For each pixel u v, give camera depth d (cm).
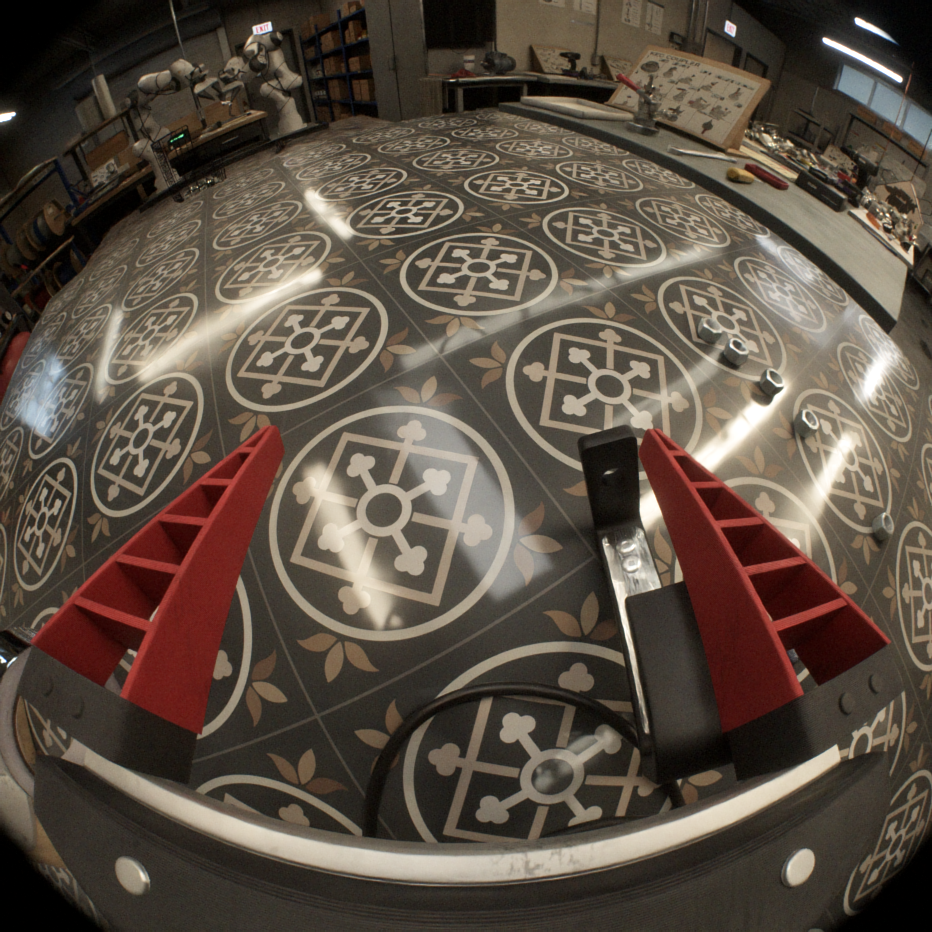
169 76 73.4
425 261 31.9
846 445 21.5
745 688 5.1
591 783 13.0
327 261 33.1
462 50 173.5
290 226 38.8
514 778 13.5
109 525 19.7
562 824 12.0
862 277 35.6
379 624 17.3
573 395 23.8
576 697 14.5
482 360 25.4
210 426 23.6
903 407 23.7
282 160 60.2
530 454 21.7
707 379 24.5
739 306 29.4
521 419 22.9
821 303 31.6
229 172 131.2
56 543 18.7
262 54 89.2
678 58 58.3
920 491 18.7
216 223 44.0
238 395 24.8
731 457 21.3
